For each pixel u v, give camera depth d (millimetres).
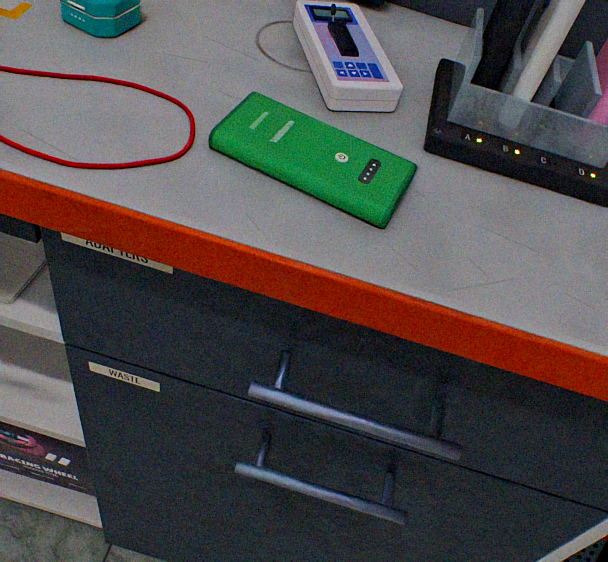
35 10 496
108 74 460
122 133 421
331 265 380
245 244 379
